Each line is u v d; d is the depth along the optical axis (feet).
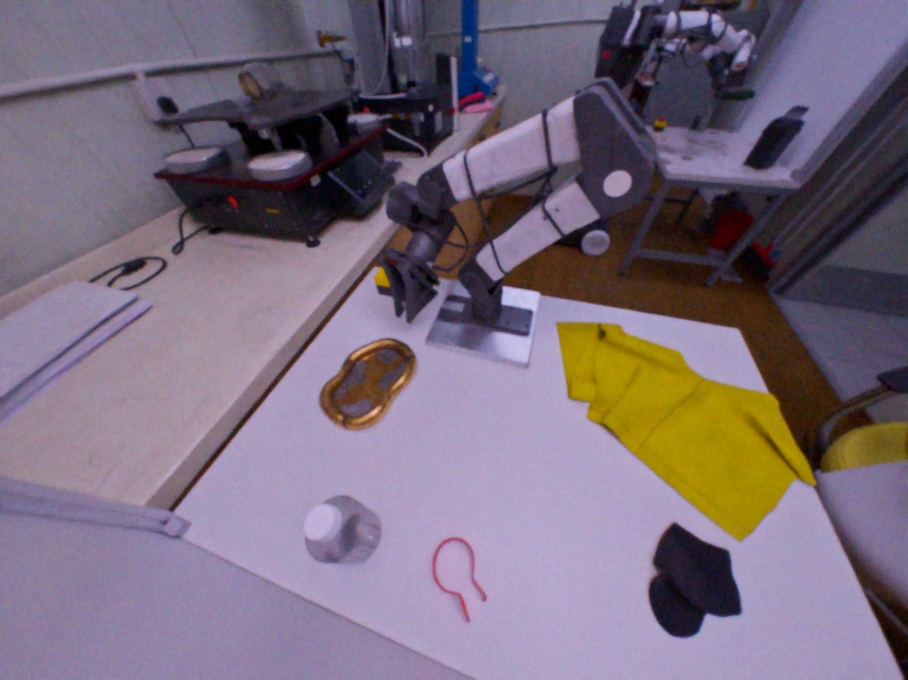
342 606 1.059
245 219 2.599
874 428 2.506
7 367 1.595
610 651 0.966
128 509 1.060
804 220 5.816
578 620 1.019
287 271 2.407
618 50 5.092
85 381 1.703
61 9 2.035
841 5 4.620
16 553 0.599
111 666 0.412
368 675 0.689
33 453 1.417
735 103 9.153
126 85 2.422
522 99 7.760
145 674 0.422
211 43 2.946
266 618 0.779
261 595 0.935
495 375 1.725
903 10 3.714
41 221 2.135
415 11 6.586
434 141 4.339
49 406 1.594
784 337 5.505
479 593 1.074
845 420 4.375
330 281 2.298
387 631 1.013
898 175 4.489
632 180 0.956
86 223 2.356
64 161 2.184
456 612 1.041
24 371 1.576
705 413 1.518
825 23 4.858
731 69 4.731
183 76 2.780
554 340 1.897
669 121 10.222
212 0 2.882
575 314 2.055
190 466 1.426
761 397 1.553
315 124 2.427
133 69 2.395
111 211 2.483
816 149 4.453
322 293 2.200
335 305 2.324
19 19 1.885
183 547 1.109
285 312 2.066
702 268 7.030
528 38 6.870
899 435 2.493
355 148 2.855
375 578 1.111
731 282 6.646
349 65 4.756
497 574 1.110
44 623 0.440
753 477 1.307
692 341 1.861
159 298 2.211
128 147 2.508
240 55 3.189
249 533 1.219
